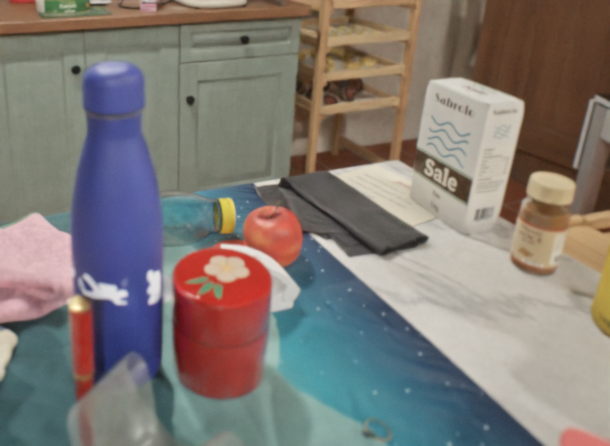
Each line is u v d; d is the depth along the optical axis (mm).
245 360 430
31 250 604
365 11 2890
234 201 748
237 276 444
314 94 2350
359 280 585
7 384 456
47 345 497
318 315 534
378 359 480
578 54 2387
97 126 387
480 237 664
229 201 655
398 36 2387
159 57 2056
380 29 2556
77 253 411
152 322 429
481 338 505
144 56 2034
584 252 799
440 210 698
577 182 1568
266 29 2166
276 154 2352
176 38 2051
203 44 2097
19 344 499
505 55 2681
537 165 2612
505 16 2655
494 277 590
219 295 423
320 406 435
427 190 718
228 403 436
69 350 492
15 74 1907
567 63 2432
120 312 411
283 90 2267
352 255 625
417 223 693
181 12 1988
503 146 637
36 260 590
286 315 533
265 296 425
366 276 593
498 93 653
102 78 374
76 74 1943
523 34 2589
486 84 2790
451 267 607
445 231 677
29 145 1998
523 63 2608
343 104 2415
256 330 427
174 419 424
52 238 622
